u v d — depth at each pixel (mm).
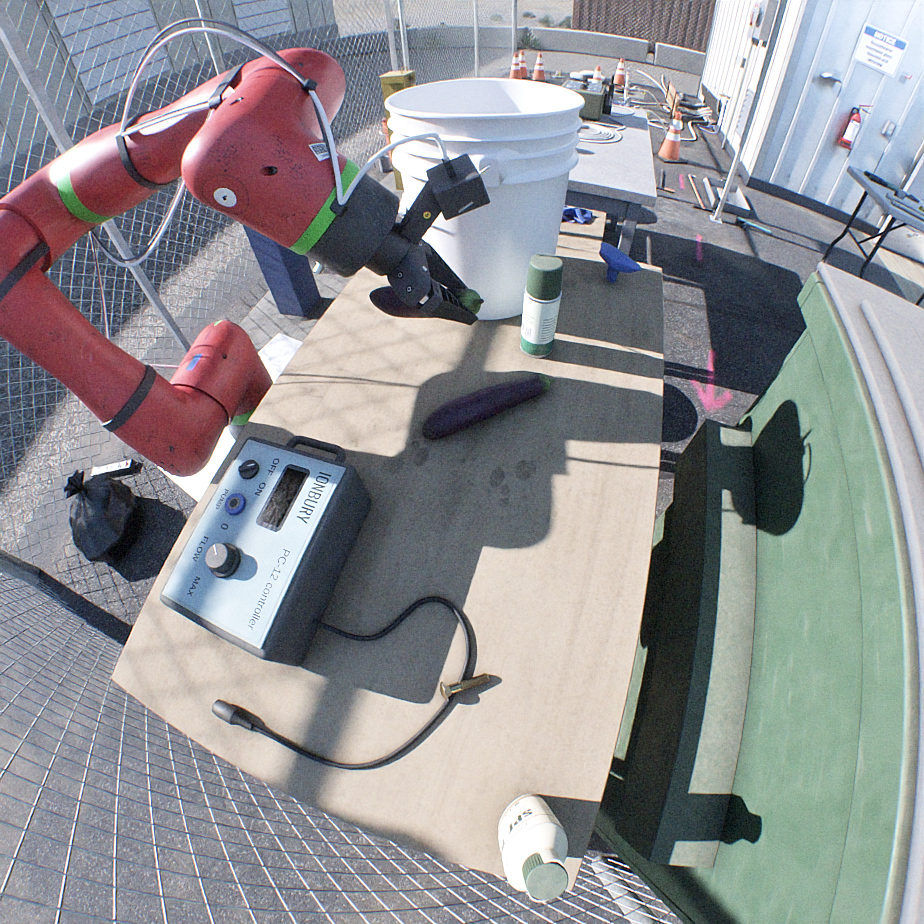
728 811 392
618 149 1272
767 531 571
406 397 657
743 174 2934
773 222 2511
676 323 1836
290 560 418
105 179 349
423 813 364
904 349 356
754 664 491
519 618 477
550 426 618
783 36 1866
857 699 277
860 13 1299
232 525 440
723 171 3040
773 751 370
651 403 634
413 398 656
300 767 389
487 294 690
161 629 471
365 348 721
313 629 458
